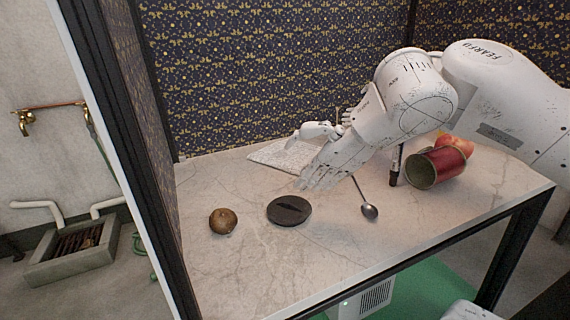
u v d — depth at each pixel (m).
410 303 0.954
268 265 0.451
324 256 0.463
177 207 0.594
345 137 0.386
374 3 0.904
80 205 1.619
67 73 1.341
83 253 1.405
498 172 0.684
